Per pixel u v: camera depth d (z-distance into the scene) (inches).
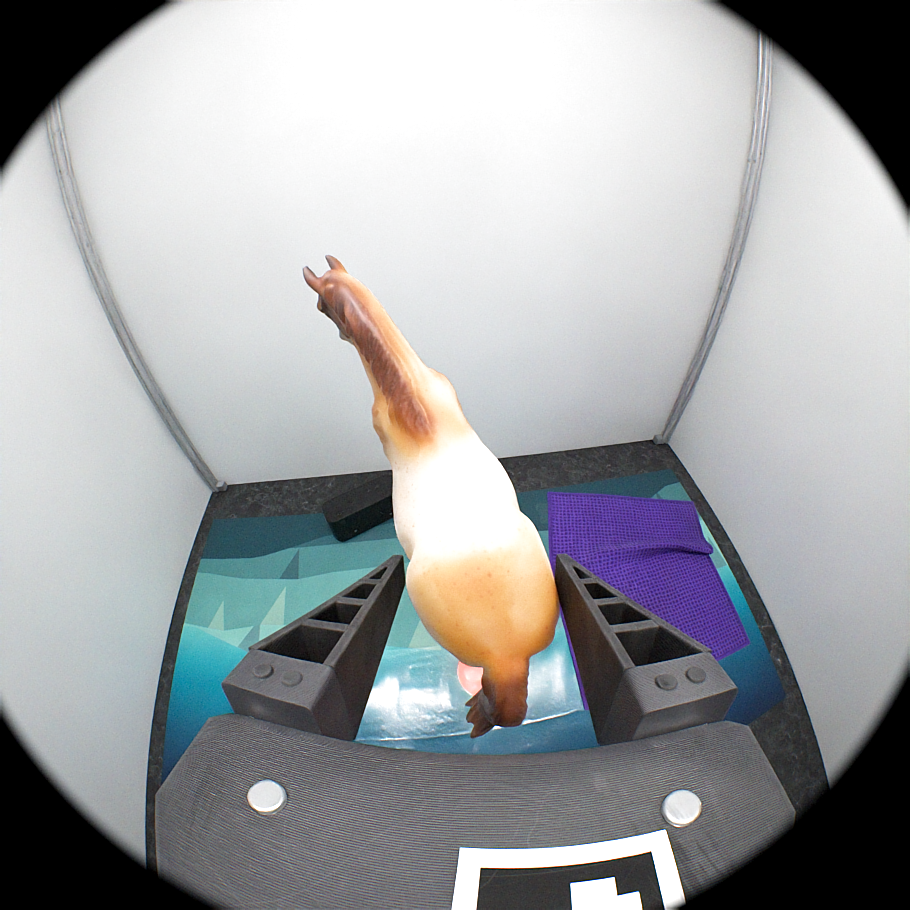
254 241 14.55
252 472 26.34
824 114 5.24
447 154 12.96
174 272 14.50
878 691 5.41
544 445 27.87
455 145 12.66
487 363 21.84
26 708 4.76
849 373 9.97
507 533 4.11
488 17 7.82
